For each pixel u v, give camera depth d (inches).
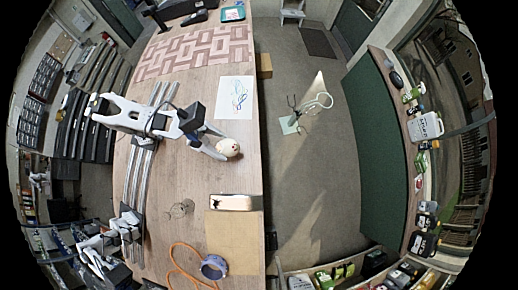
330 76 58.26
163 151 15.79
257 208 13.19
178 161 15.46
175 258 12.78
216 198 13.52
